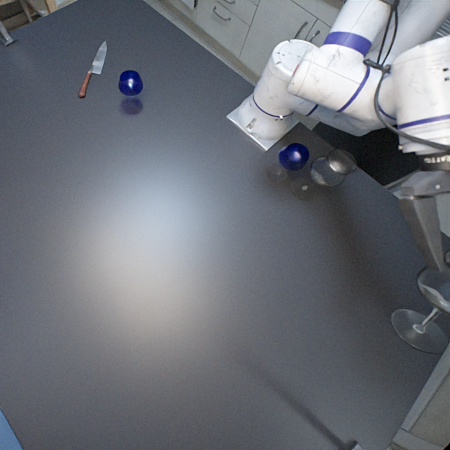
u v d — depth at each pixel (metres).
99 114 1.010
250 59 2.037
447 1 0.567
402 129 0.453
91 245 0.820
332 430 0.664
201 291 0.779
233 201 0.892
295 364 0.716
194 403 0.675
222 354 0.719
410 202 0.428
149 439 0.645
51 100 1.028
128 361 0.705
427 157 0.438
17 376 0.685
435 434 1.184
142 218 0.859
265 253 0.828
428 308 0.782
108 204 0.873
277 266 0.814
